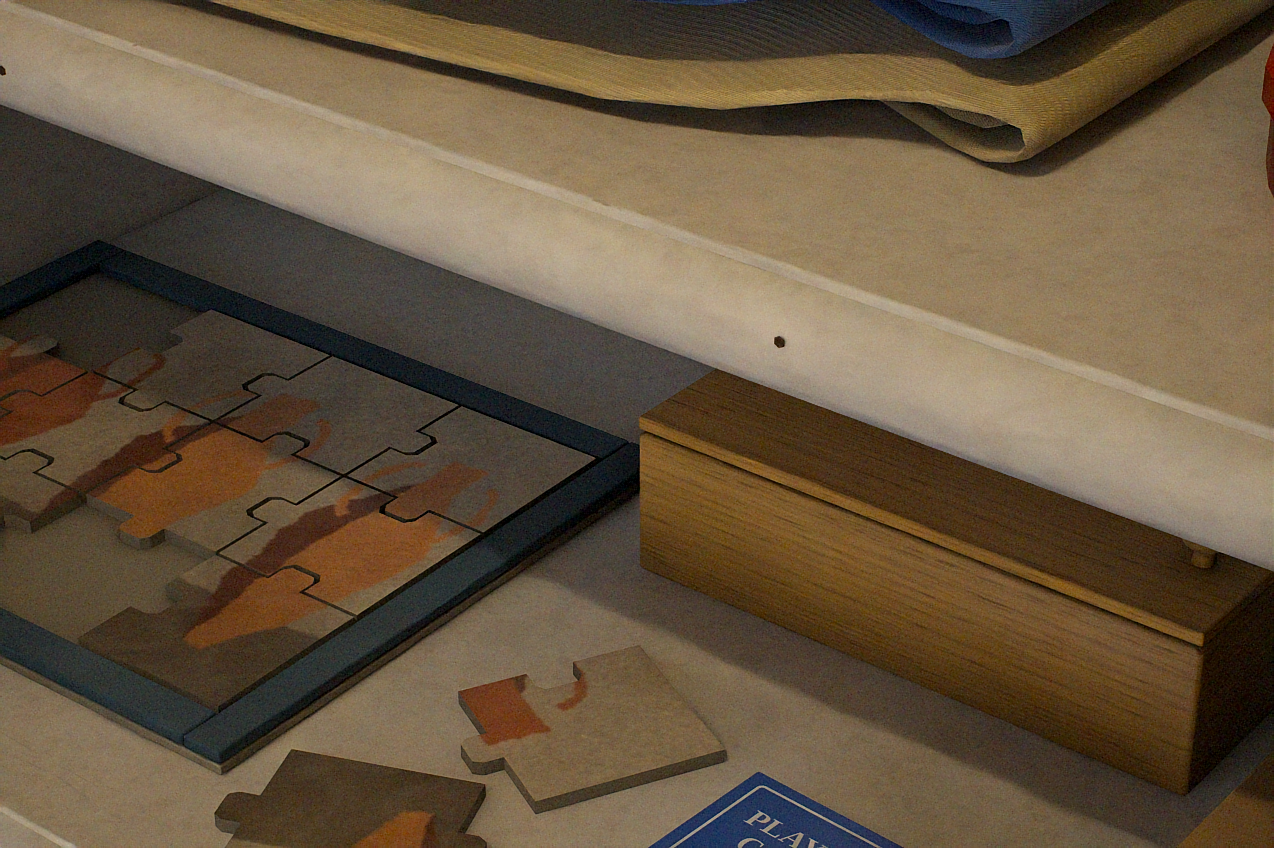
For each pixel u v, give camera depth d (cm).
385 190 58.9
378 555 90.2
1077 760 82.2
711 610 89.0
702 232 55.0
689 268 54.8
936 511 83.4
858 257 54.1
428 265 109.8
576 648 87.1
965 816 79.9
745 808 77.1
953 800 80.5
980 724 83.7
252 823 78.9
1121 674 80.2
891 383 52.2
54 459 95.4
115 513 92.9
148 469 94.8
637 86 59.2
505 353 103.6
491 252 57.5
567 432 96.9
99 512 93.3
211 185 115.4
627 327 56.1
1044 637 81.5
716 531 88.2
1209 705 79.8
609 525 93.3
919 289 52.9
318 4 63.6
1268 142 57.0
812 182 57.0
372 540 90.9
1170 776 80.6
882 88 57.2
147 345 103.3
